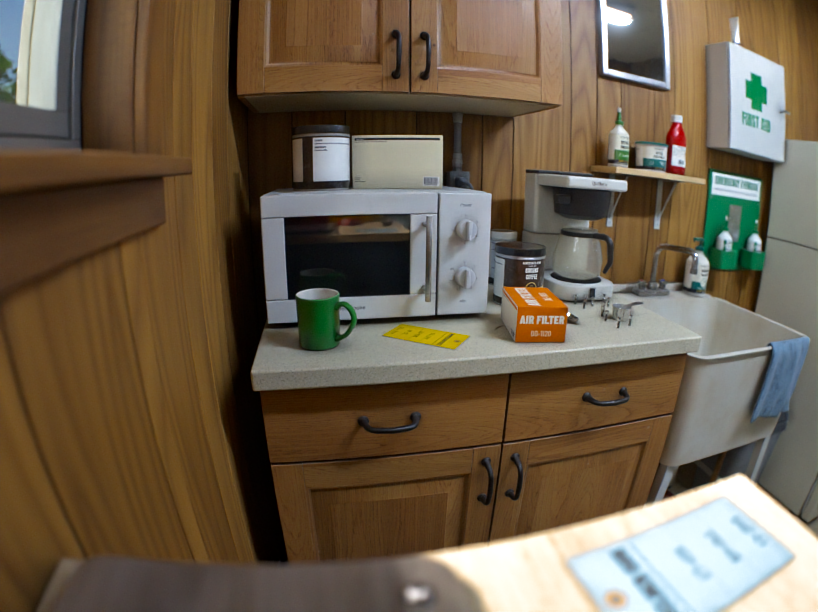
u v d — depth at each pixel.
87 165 0.242
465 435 0.874
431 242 0.877
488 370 0.804
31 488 0.215
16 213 0.203
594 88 1.302
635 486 1.024
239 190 1.080
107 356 0.356
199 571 0.212
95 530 0.287
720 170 1.463
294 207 0.854
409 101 1.065
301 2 0.843
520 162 1.341
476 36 0.927
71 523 0.256
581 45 1.251
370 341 0.865
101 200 0.321
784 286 1.462
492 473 0.873
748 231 1.566
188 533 0.515
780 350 0.993
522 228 1.407
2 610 0.152
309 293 0.852
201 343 0.692
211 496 0.655
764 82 1.252
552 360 0.822
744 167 1.487
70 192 0.269
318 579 0.216
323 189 0.936
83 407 0.303
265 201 0.840
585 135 1.347
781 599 0.176
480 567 0.245
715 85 1.310
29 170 0.177
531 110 1.122
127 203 0.377
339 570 0.223
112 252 0.373
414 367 0.777
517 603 0.217
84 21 0.354
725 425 1.068
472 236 0.908
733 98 1.253
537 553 0.253
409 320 0.984
